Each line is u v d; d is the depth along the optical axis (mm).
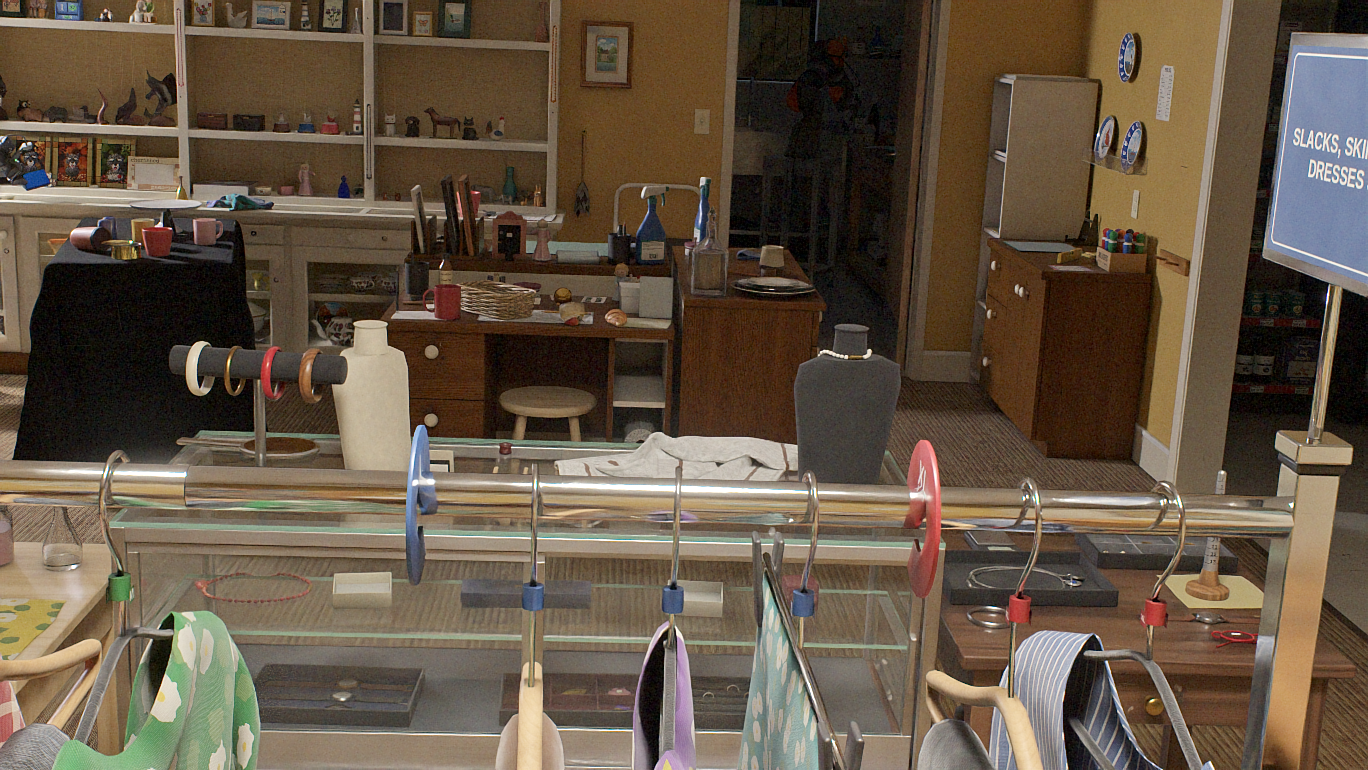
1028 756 879
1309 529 896
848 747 769
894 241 8221
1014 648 922
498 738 2352
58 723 1028
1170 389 6037
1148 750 3820
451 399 4882
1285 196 935
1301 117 917
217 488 863
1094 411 6343
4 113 7044
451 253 5389
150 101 7191
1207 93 5760
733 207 11795
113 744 2784
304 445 2620
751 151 11091
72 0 6989
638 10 7203
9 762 947
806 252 11692
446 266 5235
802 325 4858
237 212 6841
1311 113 904
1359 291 840
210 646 1058
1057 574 2625
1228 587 2614
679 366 5051
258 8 7018
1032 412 6342
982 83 7349
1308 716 2355
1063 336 6265
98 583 2578
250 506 868
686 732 958
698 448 2636
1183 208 5962
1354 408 7087
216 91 7193
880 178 9406
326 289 7081
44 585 2560
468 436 4903
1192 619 2454
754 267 5467
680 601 897
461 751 2354
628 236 5376
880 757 2414
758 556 1042
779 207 11811
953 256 7533
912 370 7642
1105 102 6951
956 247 7523
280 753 2342
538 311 5033
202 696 1045
